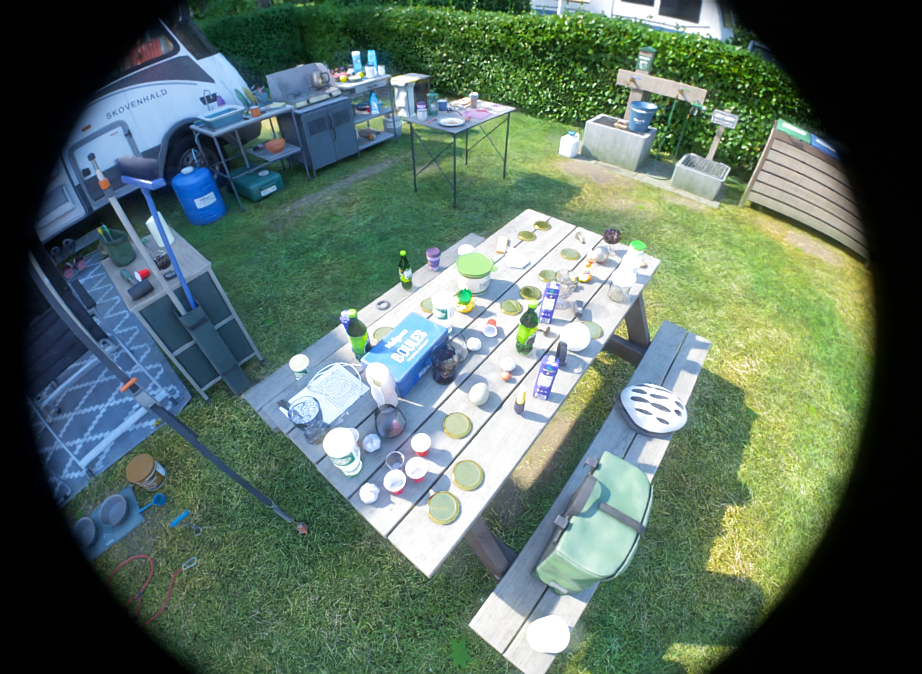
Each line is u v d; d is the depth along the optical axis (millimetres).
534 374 1222
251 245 3087
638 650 1225
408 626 1322
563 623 876
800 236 3159
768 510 1544
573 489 1254
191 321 1627
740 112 3461
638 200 3527
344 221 3306
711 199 3548
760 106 3264
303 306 2536
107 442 1743
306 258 2934
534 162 4091
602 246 1592
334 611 1353
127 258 1698
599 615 1318
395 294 1956
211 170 3701
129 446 1816
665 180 3846
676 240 3050
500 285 1533
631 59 3793
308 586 1403
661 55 3601
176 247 1791
